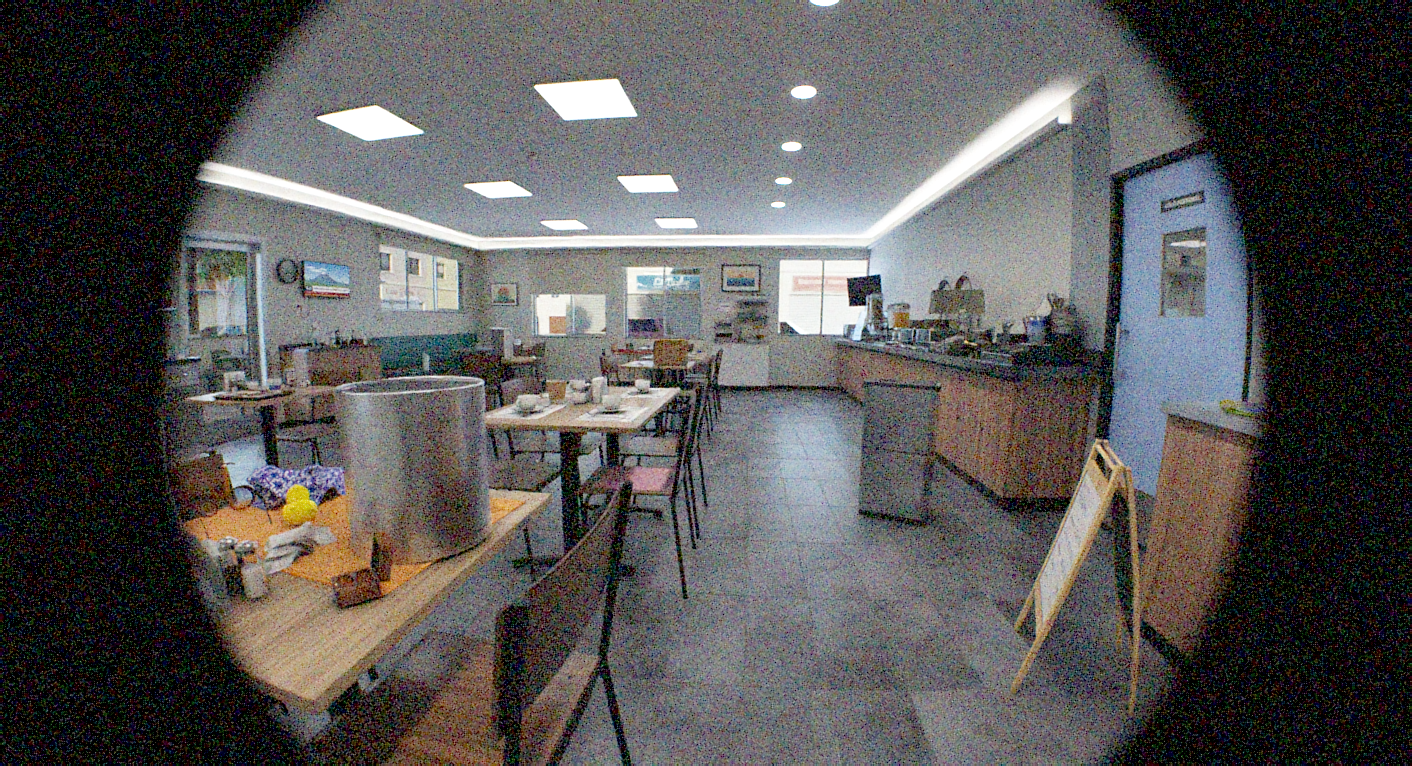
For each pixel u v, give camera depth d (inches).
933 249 217.86
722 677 60.54
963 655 63.41
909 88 118.88
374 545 26.99
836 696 56.81
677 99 130.26
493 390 200.83
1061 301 118.71
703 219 284.79
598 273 350.41
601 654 39.63
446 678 34.99
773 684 59.21
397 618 23.93
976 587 81.44
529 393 116.04
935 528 107.45
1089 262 110.03
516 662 20.97
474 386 32.21
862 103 129.60
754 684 59.23
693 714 54.02
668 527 107.77
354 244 235.05
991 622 70.77
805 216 273.38
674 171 195.26
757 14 90.63
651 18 92.19
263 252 180.39
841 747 48.83
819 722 52.62
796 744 49.47
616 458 112.57
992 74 107.46
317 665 19.37
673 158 179.55
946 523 110.14
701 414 107.94
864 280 303.85
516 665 21.00
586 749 48.23
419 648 38.26
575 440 84.59
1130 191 96.53
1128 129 92.24
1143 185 92.09
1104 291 104.79
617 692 57.31
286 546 28.69
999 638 66.62
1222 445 49.80
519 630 20.74
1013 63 101.14
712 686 58.84
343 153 157.67
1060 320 111.76
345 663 19.88
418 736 28.90
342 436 28.88
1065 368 106.71
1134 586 47.29
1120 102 93.44
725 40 100.52
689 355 239.71
